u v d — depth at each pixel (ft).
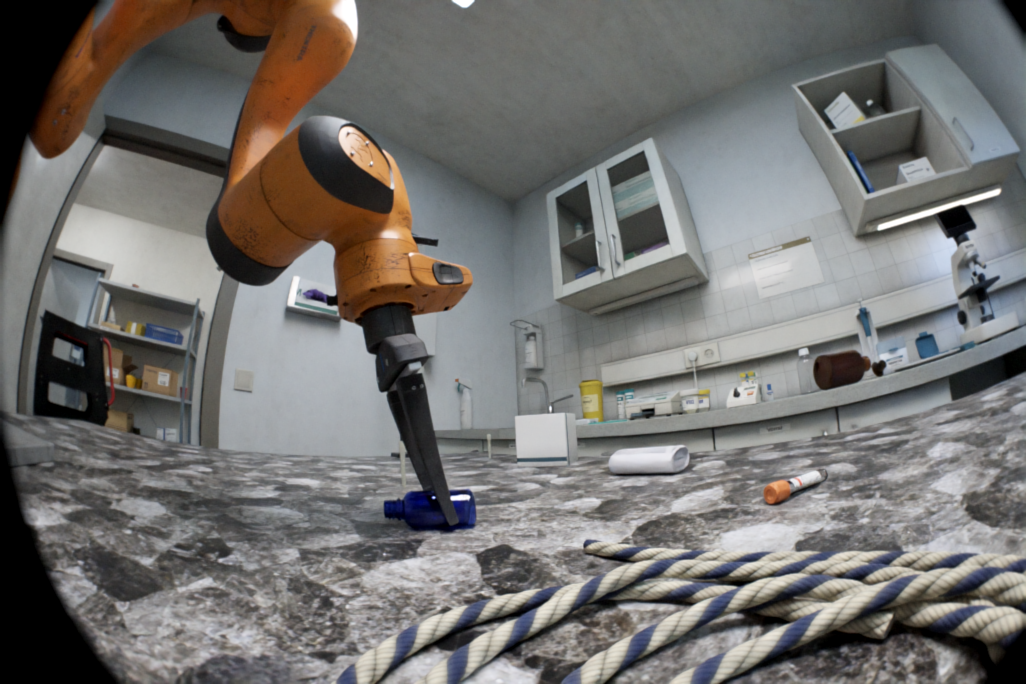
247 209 0.560
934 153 1.794
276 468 1.383
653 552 0.496
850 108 2.474
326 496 0.983
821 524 0.444
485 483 1.522
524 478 1.655
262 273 0.702
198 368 6.005
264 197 0.556
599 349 5.539
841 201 3.103
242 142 0.637
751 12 2.894
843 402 1.682
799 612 0.209
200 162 2.586
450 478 1.669
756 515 0.620
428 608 0.359
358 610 0.313
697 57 3.979
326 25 0.627
